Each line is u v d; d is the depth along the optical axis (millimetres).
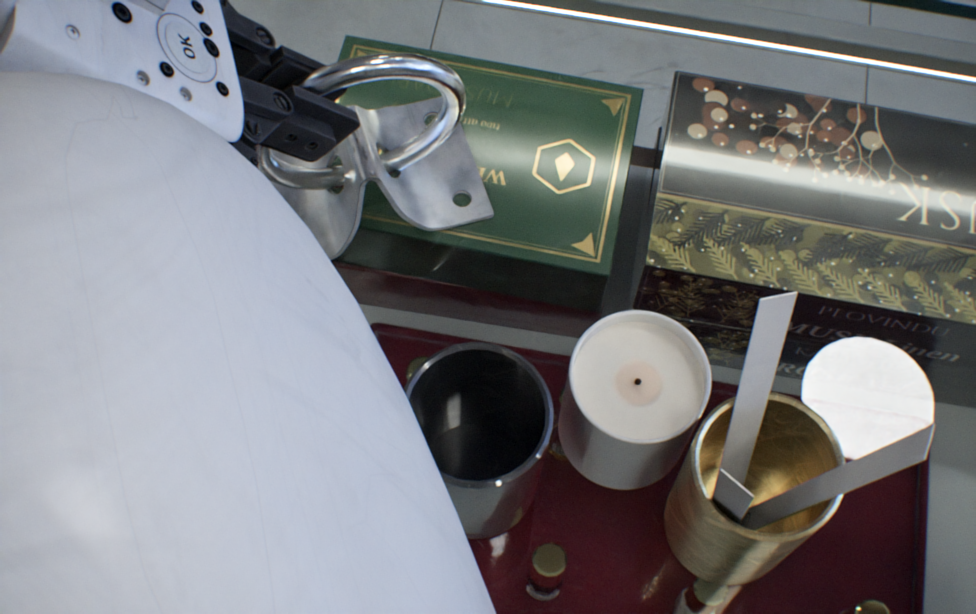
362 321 79
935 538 748
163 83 414
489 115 748
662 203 706
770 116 732
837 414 771
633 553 733
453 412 525
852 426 769
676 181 712
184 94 422
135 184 64
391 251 733
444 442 539
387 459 66
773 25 658
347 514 59
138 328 57
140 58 409
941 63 657
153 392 55
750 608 720
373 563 59
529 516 742
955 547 746
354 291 790
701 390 496
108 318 56
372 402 68
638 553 733
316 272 74
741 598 723
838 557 734
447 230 714
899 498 750
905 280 688
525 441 526
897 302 682
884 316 689
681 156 719
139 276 59
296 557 55
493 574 727
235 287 63
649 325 507
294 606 53
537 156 736
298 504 57
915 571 725
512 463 535
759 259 691
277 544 54
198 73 431
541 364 783
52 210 59
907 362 739
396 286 773
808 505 460
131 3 417
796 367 774
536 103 752
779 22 659
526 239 712
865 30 658
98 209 61
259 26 496
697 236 697
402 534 62
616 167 734
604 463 509
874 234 700
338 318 72
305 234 79
